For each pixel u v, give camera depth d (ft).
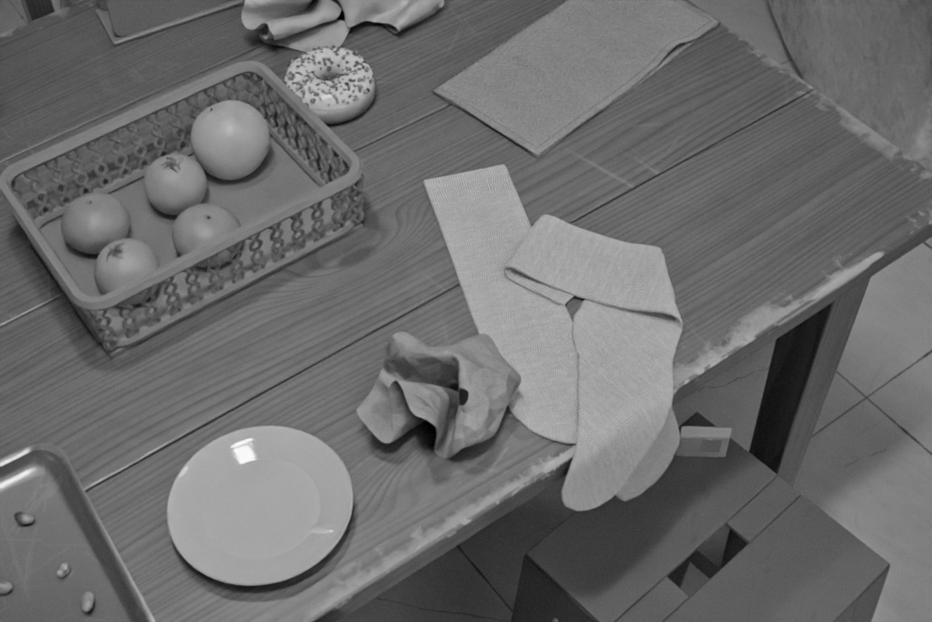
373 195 3.851
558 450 3.240
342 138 4.021
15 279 3.655
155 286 3.525
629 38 4.295
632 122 4.047
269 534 3.065
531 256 3.618
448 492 3.165
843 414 6.300
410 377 3.350
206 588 3.000
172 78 4.235
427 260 3.674
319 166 3.941
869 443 6.184
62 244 3.724
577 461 3.232
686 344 3.457
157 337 3.504
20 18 8.556
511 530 5.907
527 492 3.201
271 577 2.962
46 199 3.736
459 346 3.235
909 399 6.352
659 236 3.720
